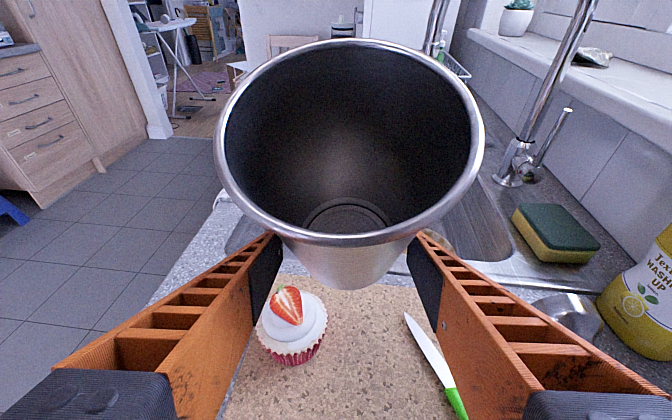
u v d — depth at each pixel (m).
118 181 2.227
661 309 0.266
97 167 2.298
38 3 1.752
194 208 1.968
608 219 0.434
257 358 0.281
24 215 1.826
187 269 0.373
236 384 0.262
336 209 0.205
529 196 0.505
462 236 0.589
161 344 0.062
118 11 2.196
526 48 0.716
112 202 2.014
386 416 0.244
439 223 0.714
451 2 1.038
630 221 0.399
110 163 2.430
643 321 0.279
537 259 0.389
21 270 1.533
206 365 0.067
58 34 1.879
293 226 0.077
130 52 2.373
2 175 1.791
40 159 1.837
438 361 0.273
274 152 0.135
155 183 2.209
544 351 0.058
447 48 1.127
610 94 0.418
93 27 2.111
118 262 1.582
